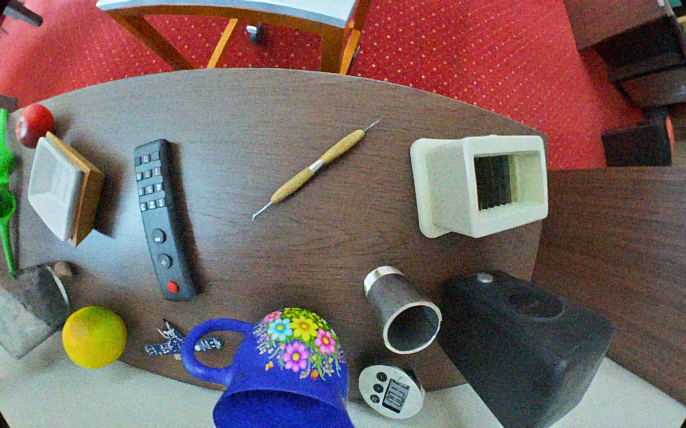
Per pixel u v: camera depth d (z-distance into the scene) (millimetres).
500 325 138
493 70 776
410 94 206
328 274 216
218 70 180
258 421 130
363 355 233
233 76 183
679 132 693
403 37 718
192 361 114
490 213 168
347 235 214
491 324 148
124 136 172
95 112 161
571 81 845
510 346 124
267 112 192
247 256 205
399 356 239
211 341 203
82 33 488
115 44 552
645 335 167
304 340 141
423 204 209
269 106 191
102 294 185
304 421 145
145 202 168
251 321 212
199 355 210
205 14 187
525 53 787
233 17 194
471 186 146
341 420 131
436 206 199
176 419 162
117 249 184
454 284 214
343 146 193
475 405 230
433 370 250
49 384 93
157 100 174
